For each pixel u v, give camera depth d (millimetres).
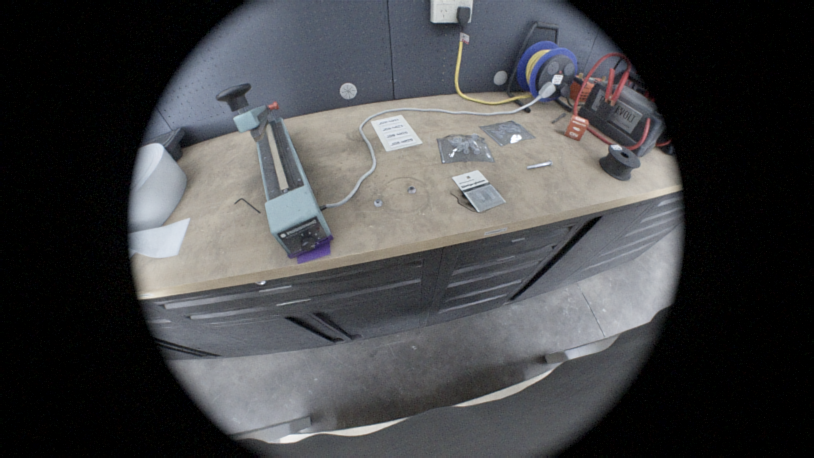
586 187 496
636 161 485
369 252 416
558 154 571
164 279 378
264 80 607
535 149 583
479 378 1027
